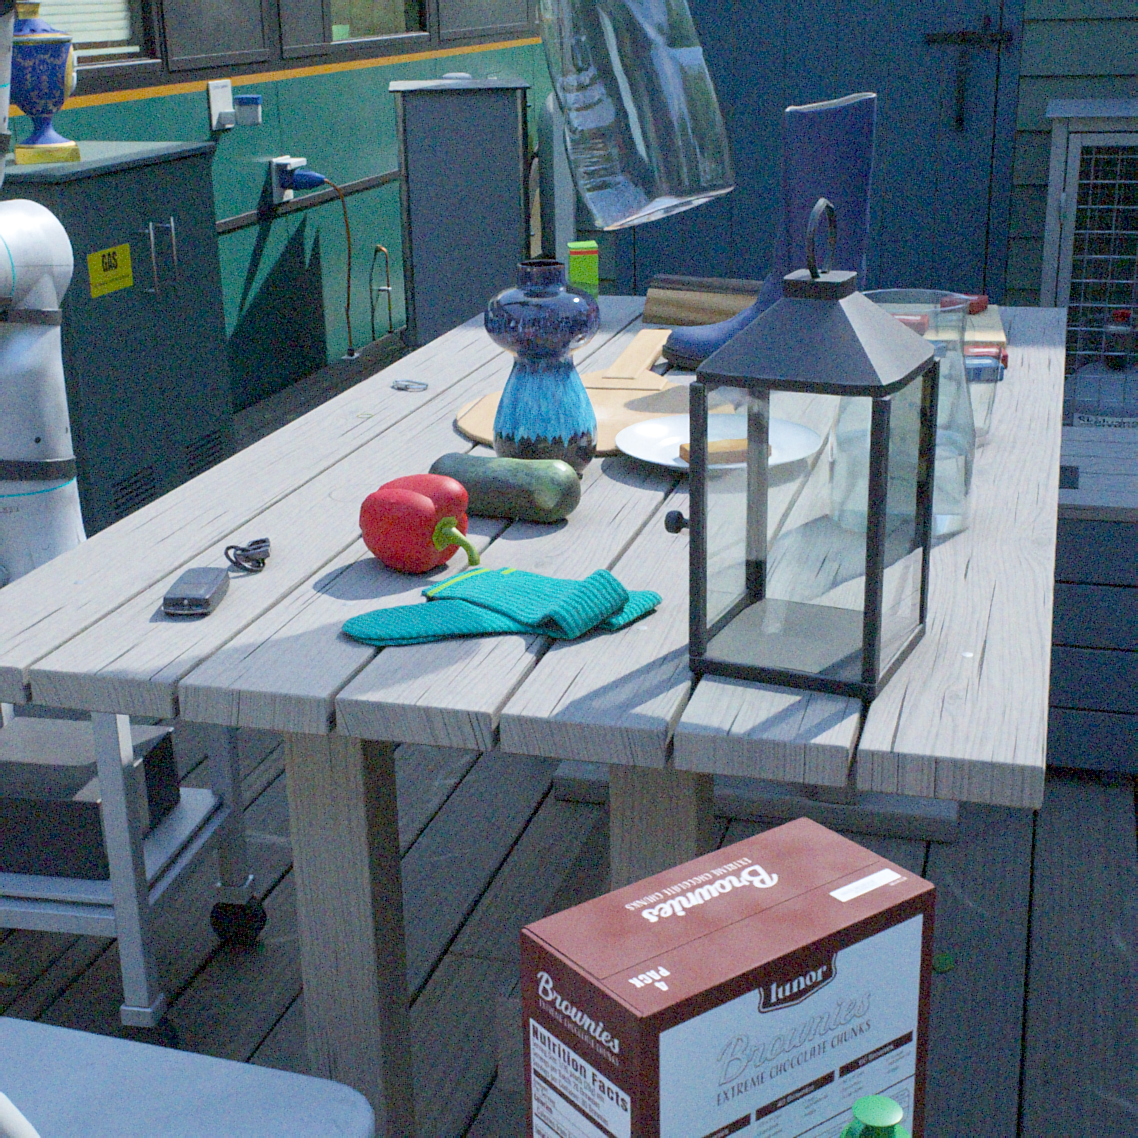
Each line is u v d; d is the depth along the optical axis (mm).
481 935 2250
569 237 4242
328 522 1501
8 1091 1207
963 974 2140
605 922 861
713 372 1088
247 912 2218
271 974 2173
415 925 2278
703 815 1267
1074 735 2597
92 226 3558
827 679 1117
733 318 2068
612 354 2146
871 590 1085
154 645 1230
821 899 879
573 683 1146
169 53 4561
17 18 3692
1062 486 2561
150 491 3862
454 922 2283
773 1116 858
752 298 2255
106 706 1186
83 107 4191
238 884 2203
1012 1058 1975
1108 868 2384
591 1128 840
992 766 1022
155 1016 1953
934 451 1169
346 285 5802
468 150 5302
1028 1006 2075
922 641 1205
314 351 5589
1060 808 2557
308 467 1674
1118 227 3862
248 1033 2053
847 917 861
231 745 2149
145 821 2055
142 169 3734
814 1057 865
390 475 1640
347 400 1939
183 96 4656
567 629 1209
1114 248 3929
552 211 7457
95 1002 2124
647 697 1121
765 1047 840
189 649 1221
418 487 1353
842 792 2478
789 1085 859
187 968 2191
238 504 1559
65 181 3437
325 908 1359
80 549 1444
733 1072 831
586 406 1594
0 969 2201
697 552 1131
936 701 1106
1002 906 2293
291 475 1648
